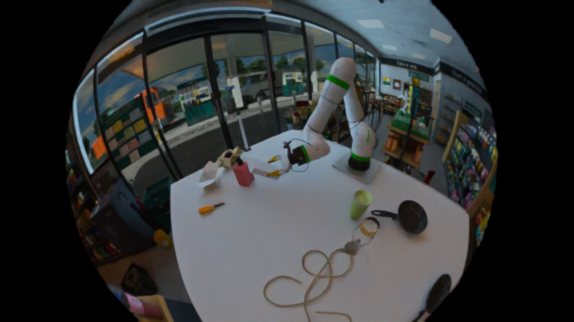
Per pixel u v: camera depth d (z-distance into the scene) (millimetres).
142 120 864
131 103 695
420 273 162
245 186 770
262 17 1182
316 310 218
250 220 571
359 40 2618
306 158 667
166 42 698
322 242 444
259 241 478
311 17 1534
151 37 504
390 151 1244
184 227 523
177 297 503
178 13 445
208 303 225
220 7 672
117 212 542
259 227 537
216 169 836
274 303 254
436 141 2148
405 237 340
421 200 450
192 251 416
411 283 154
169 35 657
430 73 2226
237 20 1033
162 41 644
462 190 520
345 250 389
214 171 837
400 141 1407
